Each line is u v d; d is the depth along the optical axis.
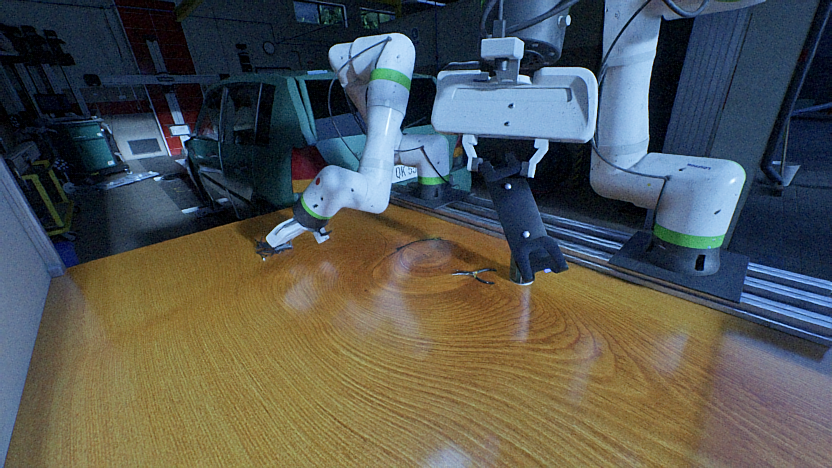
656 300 0.732
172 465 0.448
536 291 0.785
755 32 2.113
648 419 0.478
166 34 7.647
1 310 0.621
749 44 2.148
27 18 6.428
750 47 2.149
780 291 0.678
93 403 0.546
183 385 0.573
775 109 2.157
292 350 0.639
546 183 4.050
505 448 0.449
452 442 0.459
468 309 0.733
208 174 3.289
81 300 0.837
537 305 0.735
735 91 2.263
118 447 0.474
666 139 2.663
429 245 1.041
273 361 0.615
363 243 1.077
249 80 2.247
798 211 3.208
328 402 0.528
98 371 0.611
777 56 2.079
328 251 1.034
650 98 8.659
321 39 10.388
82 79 7.135
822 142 6.211
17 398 0.553
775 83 2.121
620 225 3.090
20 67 5.985
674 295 0.742
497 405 0.510
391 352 0.623
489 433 0.469
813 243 2.602
